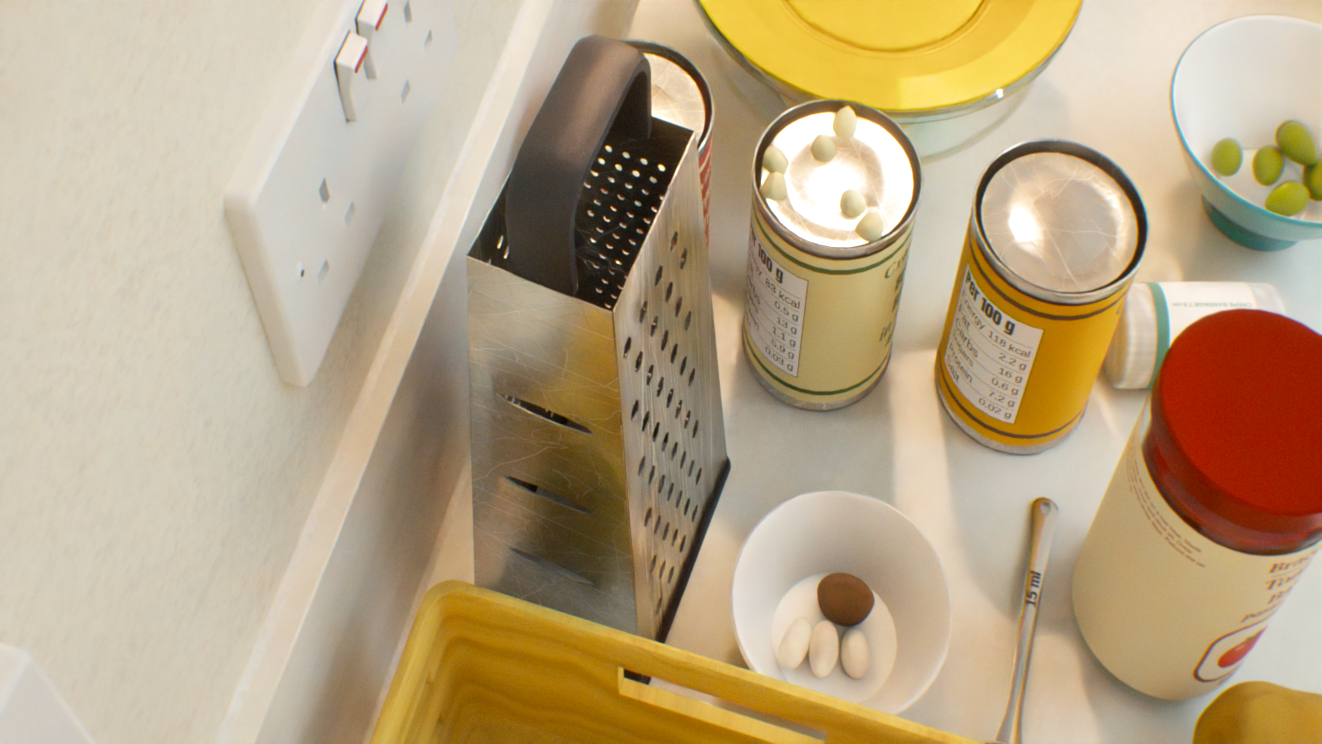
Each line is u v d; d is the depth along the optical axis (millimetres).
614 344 477
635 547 561
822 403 692
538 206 449
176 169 395
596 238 582
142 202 381
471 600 541
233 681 501
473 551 662
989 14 708
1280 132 734
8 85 318
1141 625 583
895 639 634
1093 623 614
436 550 661
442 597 541
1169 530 537
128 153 370
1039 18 692
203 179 410
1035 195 624
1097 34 817
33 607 369
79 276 360
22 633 367
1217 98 750
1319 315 721
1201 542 527
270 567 513
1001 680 629
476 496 578
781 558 639
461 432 667
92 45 345
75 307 361
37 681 361
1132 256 607
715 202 760
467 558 660
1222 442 513
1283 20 740
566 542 573
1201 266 737
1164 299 673
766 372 693
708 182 667
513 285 478
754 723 555
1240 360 530
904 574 632
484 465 560
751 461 684
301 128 445
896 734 514
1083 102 792
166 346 409
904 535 629
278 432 496
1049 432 672
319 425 531
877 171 632
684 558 644
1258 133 759
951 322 666
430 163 590
